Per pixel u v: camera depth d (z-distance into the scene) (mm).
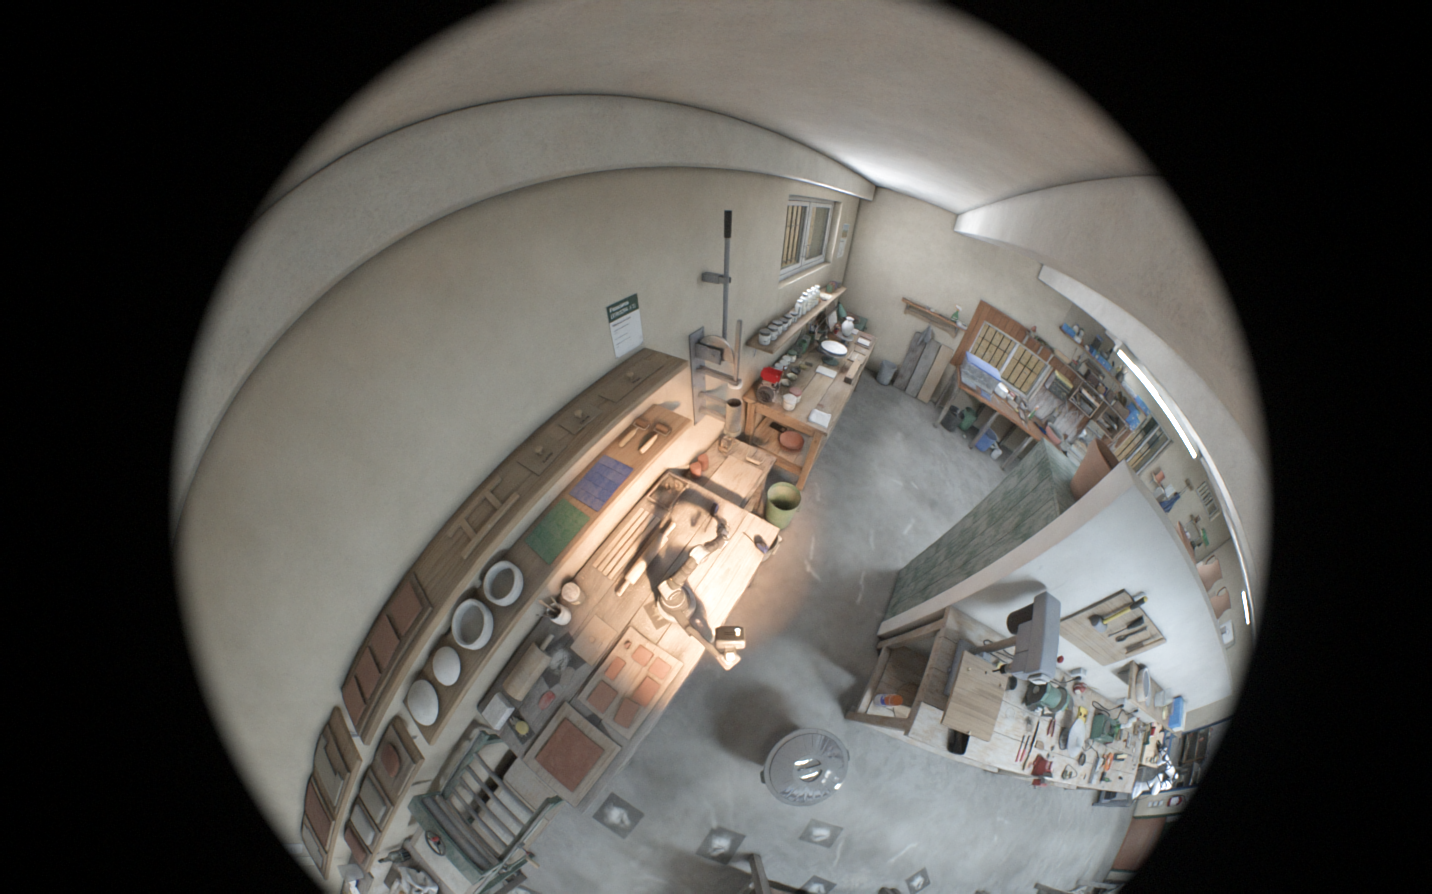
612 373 1007
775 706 1799
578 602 1304
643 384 966
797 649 2010
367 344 289
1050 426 2434
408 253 260
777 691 1855
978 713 831
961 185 587
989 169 278
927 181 816
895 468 2906
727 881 1056
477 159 184
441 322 429
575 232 574
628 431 1262
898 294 2834
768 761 1241
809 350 2643
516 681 1059
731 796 1454
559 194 452
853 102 233
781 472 2831
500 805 750
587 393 948
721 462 2079
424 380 463
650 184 628
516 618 837
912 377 3453
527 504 716
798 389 2156
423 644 505
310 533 272
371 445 393
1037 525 830
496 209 359
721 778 1526
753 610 2164
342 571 374
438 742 783
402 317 335
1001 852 731
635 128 348
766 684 1882
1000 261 1719
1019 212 340
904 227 2136
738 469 2031
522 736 971
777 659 1975
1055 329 1749
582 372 913
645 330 1057
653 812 1365
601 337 899
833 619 2122
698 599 1373
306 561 264
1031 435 2418
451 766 873
